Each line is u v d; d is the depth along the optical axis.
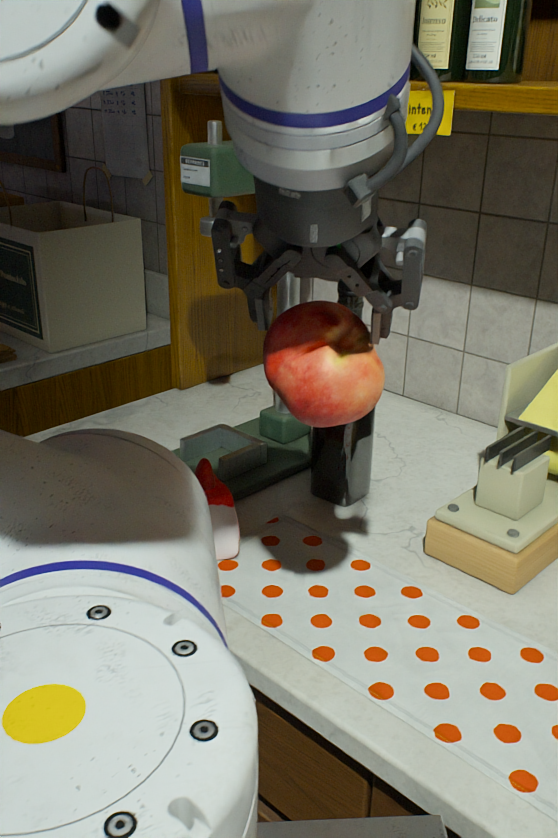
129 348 1.604
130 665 0.326
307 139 0.406
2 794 0.269
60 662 0.327
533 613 0.812
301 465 1.079
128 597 0.377
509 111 0.830
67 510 0.443
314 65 0.372
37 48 0.200
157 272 1.706
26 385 1.462
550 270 1.094
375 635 0.775
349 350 0.581
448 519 0.873
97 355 1.554
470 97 0.855
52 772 0.277
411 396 1.321
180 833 0.257
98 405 1.591
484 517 0.870
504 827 0.585
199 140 1.216
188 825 0.273
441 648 0.759
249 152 0.430
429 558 0.898
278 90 0.386
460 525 0.864
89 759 0.282
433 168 1.175
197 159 0.894
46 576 0.390
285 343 0.572
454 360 1.243
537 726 0.673
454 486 1.052
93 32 0.200
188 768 0.279
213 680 0.319
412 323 1.278
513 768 0.632
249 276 0.567
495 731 0.667
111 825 0.258
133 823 0.259
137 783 0.273
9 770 0.277
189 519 0.495
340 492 0.989
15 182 2.006
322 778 0.736
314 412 0.571
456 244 1.184
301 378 0.564
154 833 0.256
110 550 0.414
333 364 0.559
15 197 1.724
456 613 0.808
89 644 0.337
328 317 0.569
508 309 1.154
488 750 0.648
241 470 1.042
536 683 0.719
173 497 0.501
